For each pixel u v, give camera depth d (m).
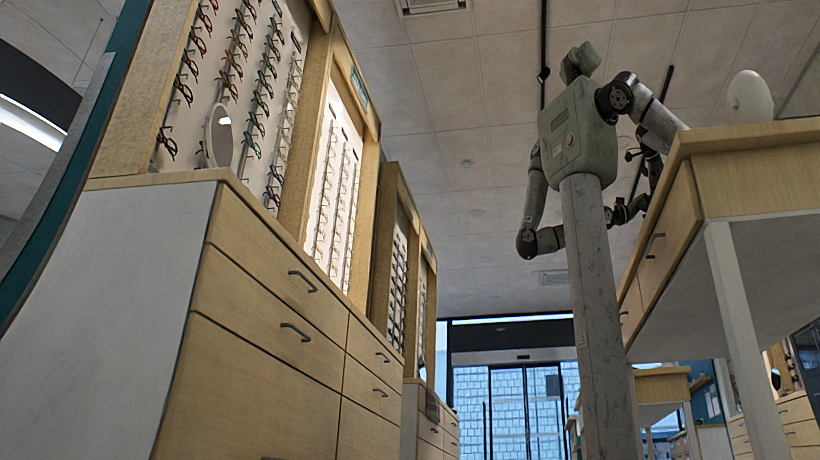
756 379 1.014
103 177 1.282
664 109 1.668
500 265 8.035
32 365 1.080
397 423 2.668
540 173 1.954
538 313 9.961
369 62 4.311
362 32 4.038
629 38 4.145
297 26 2.601
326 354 1.788
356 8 3.844
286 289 1.519
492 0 3.802
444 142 5.287
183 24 1.504
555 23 3.997
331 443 1.776
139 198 1.236
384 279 3.644
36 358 1.085
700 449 6.681
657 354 2.246
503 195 6.223
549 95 4.704
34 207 1.259
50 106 3.243
